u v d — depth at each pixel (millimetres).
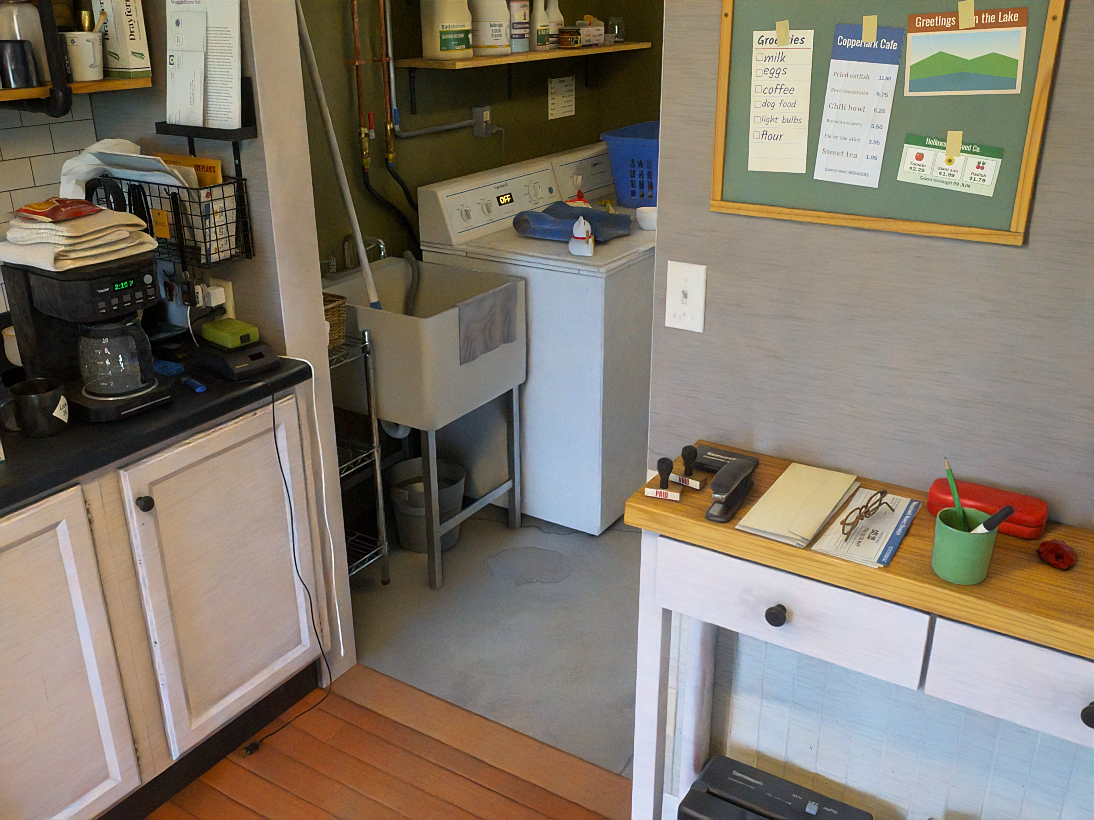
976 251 1441
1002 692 1350
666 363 1776
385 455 3588
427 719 2545
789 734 1901
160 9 2157
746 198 1587
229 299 2340
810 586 1455
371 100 3166
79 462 1821
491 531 3421
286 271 2249
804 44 1462
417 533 3250
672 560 1572
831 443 1658
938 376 1529
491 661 2762
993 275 1440
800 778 1919
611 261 3060
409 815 2250
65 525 1836
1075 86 1311
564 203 3499
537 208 3641
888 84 1419
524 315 3141
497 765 2392
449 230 3248
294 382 2237
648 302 3285
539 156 4027
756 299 1646
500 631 2890
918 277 1496
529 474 3404
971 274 1455
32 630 1832
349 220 2904
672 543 1561
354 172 3168
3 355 2302
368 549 3317
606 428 3214
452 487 3208
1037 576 1365
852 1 1410
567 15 3991
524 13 3451
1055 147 1346
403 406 2882
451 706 2591
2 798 1850
